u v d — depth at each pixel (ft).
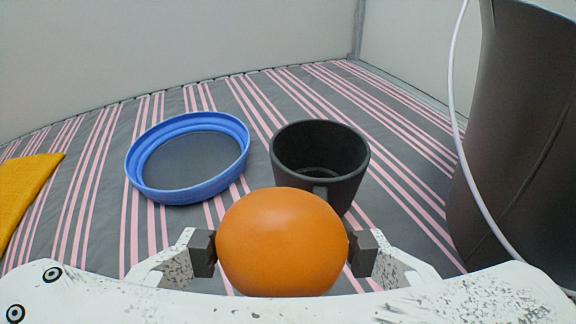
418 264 0.264
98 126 1.369
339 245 0.301
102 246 0.700
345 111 1.474
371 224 0.822
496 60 0.445
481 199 0.505
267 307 0.184
